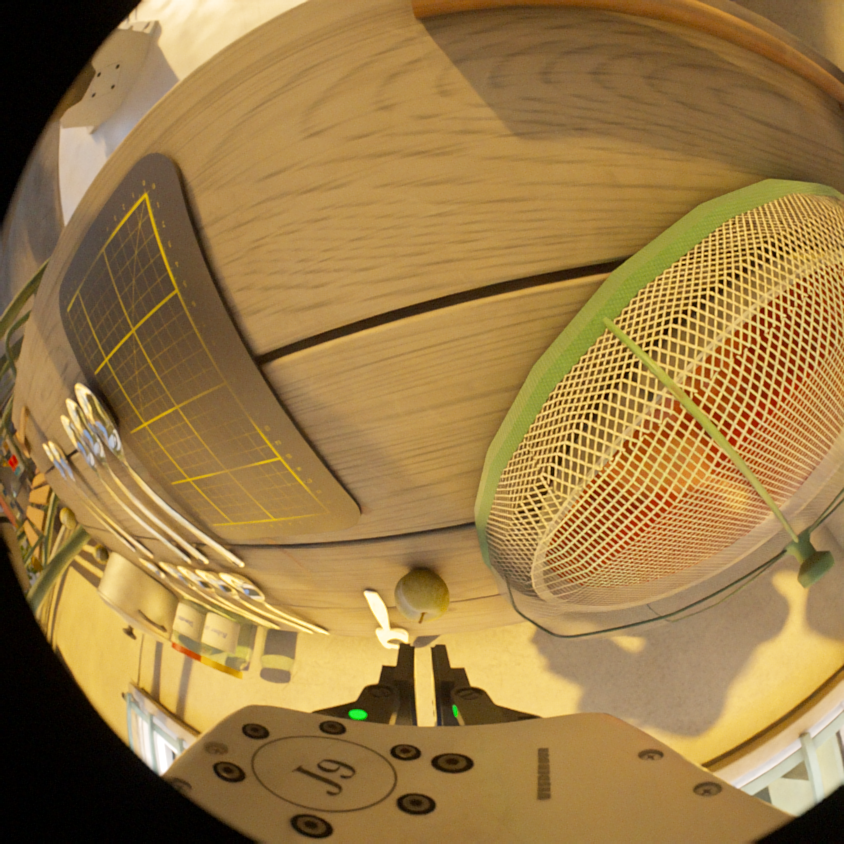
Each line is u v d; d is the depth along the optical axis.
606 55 0.071
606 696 0.257
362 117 0.075
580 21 0.062
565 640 0.339
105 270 0.063
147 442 0.119
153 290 0.080
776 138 0.087
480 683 0.301
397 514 0.181
